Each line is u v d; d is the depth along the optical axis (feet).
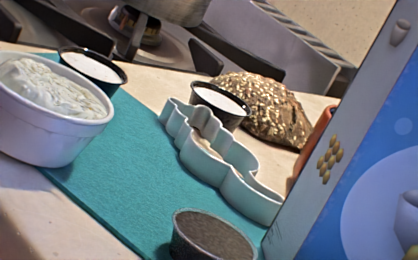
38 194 2.079
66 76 2.342
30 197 2.051
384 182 2.075
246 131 3.078
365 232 2.119
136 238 2.078
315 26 4.372
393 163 2.059
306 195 2.194
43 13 3.247
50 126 2.080
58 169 2.198
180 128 2.662
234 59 3.916
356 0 4.231
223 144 2.738
